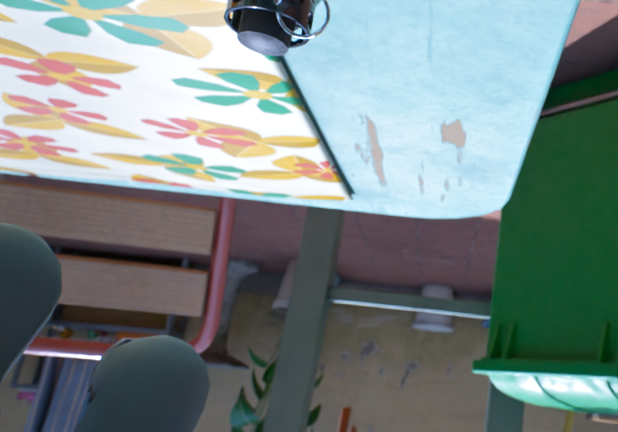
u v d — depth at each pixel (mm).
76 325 5096
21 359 5006
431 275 5030
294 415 2032
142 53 301
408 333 5537
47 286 144
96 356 983
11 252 140
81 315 5396
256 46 155
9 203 933
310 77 318
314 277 2146
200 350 1001
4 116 391
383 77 310
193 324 5435
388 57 292
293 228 4047
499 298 1793
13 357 140
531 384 1677
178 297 977
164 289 973
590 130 1746
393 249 4327
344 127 371
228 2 153
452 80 306
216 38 283
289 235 4232
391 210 519
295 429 2022
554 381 1630
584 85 1942
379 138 381
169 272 970
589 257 1637
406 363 5472
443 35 271
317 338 2098
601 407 1671
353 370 5427
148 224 956
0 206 932
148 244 961
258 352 5412
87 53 307
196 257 5216
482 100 323
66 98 360
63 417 2913
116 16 274
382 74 307
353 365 5437
